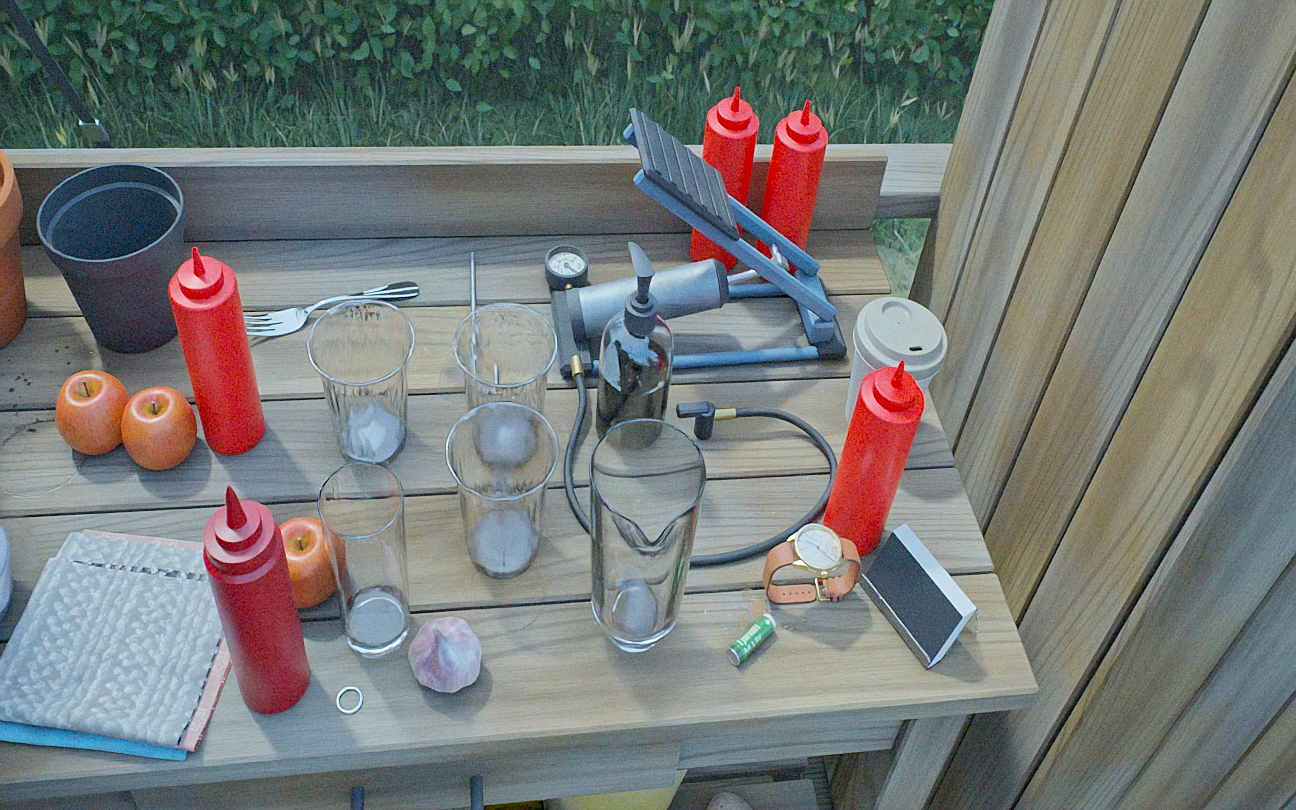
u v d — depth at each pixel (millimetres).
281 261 1198
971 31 3813
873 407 918
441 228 1236
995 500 1199
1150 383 918
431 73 3732
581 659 932
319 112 3627
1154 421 914
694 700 918
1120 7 944
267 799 918
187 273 926
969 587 1014
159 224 1117
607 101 3890
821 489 1069
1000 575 1192
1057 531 1072
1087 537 1020
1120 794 1163
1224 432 829
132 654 883
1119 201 954
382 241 1233
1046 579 1095
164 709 856
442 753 885
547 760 940
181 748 842
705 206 1033
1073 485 1041
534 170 1204
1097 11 978
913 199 1312
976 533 1053
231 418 1001
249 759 854
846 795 1186
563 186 1222
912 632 966
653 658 939
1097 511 1002
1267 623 976
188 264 933
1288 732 1123
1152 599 929
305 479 1021
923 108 4050
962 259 1260
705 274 1129
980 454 1230
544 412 1098
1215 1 825
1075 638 1045
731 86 3999
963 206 1254
